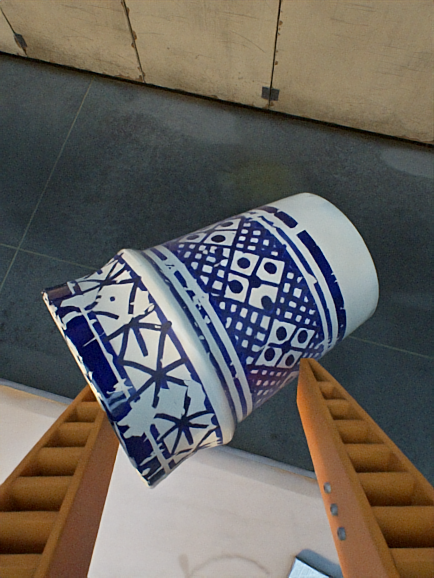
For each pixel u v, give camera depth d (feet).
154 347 0.423
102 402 0.399
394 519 0.295
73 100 5.074
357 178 4.679
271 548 1.079
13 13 4.348
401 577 0.270
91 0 3.945
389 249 4.439
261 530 1.091
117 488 1.128
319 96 4.241
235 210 4.613
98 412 0.399
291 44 3.790
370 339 4.185
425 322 4.216
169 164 4.796
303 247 0.495
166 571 1.072
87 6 4.018
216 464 1.139
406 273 4.360
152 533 1.096
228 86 4.448
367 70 3.823
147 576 1.070
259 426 3.988
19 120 5.017
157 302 0.431
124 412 0.406
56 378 4.167
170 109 5.000
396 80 3.837
